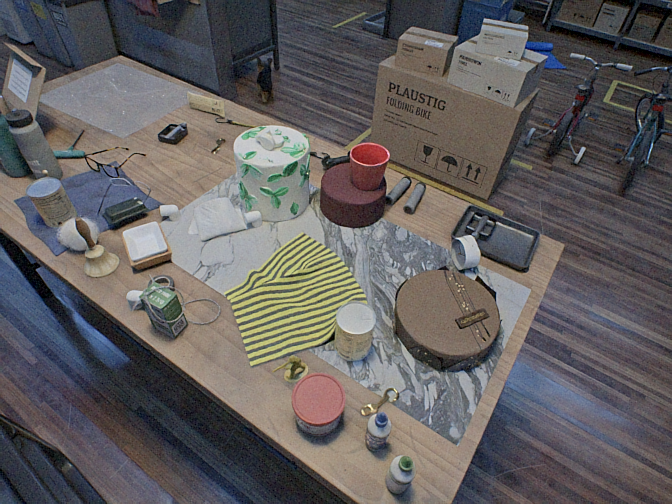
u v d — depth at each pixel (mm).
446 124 2554
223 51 3120
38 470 1143
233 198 1261
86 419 1632
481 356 915
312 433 793
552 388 1840
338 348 908
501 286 1087
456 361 890
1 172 1283
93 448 1561
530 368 1901
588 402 1804
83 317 1944
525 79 2174
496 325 930
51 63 3682
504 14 4057
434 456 792
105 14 3410
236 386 863
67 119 1506
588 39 4903
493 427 1707
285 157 1094
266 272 1071
